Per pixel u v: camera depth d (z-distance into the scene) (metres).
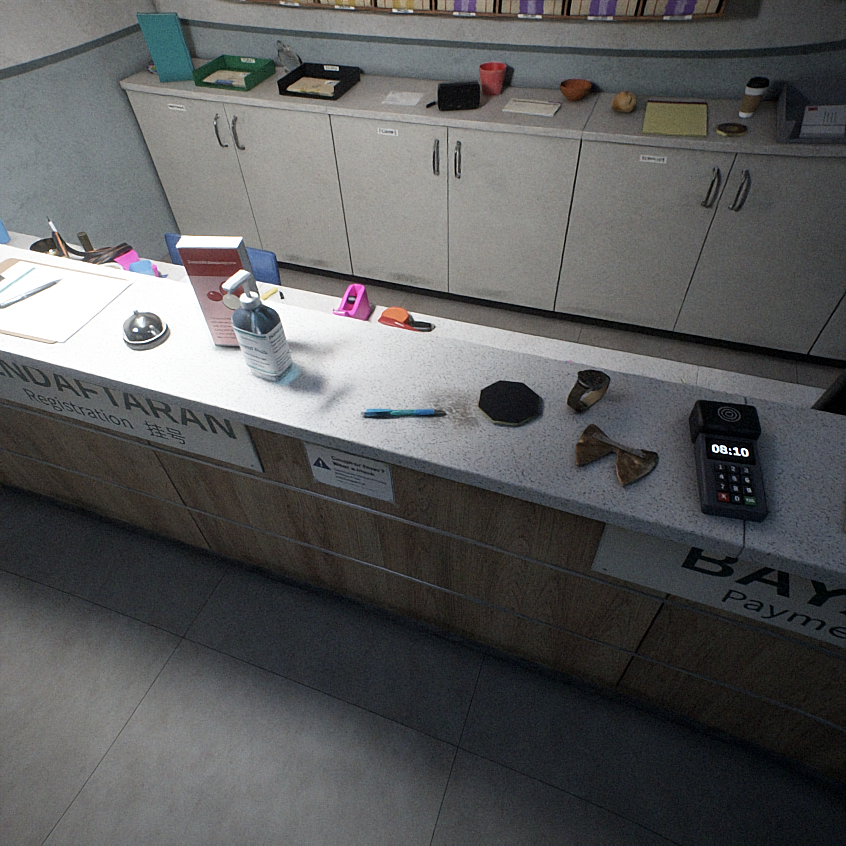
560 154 2.277
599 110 2.302
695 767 1.569
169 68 2.692
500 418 0.955
